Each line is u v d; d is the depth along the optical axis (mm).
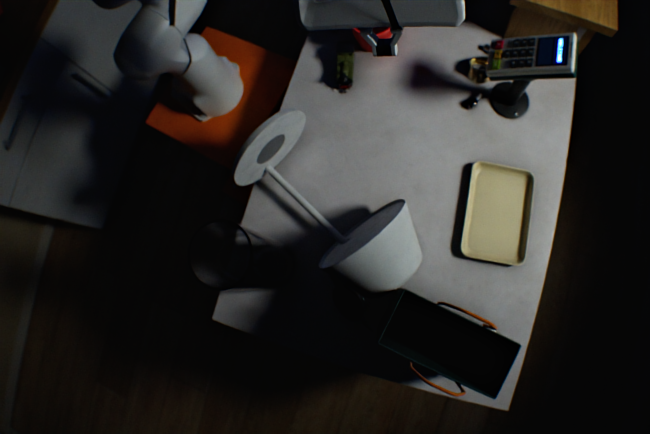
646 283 1566
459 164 848
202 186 1894
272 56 1084
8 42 1131
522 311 773
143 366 1755
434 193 842
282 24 2024
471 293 793
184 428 1676
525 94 855
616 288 1582
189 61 823
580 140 1731
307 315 822
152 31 704
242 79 1081
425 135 869
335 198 864
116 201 1937
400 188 852
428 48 909
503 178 827
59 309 1862
